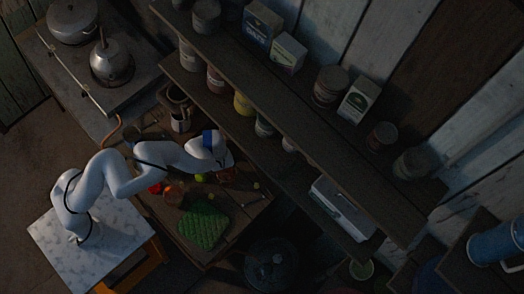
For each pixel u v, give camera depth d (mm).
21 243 2437
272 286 2169
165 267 2516
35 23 2174
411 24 938
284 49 1205
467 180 1121
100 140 1951
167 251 2557
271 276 2148
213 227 1849
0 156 2640
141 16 2116
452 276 1036
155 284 2467
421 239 1497
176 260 2543
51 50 2031
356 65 1175
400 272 1358
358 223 1372
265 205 1934
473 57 865
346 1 1045
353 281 1841
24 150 2683
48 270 2400
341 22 1108
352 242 1431
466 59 883
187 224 1839
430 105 1057
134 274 2268
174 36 1967
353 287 1830
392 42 1019
